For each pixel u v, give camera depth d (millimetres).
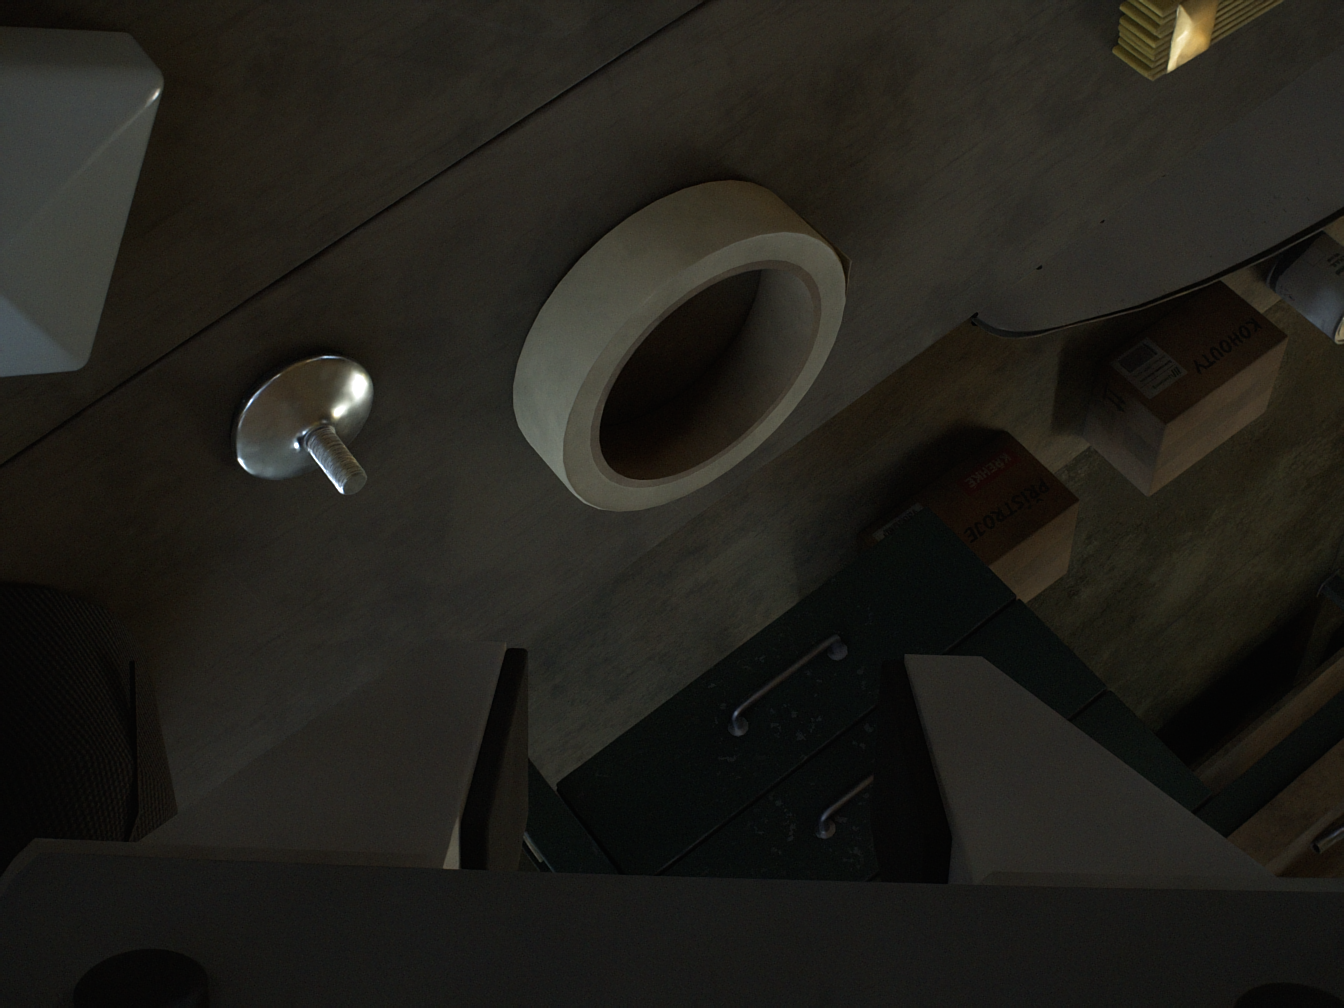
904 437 2125
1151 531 3451
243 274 405
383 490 493
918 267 589
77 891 90
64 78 322
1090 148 606
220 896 90
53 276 343
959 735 140
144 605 463
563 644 1955
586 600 1921
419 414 480
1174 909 92
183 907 89
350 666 542
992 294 634
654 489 530
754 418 540
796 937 88
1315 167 2040
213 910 89
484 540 541
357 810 124
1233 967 87
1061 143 592
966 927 90
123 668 446
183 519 449
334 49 377
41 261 337
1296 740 1581
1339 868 1807
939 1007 83
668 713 1689
